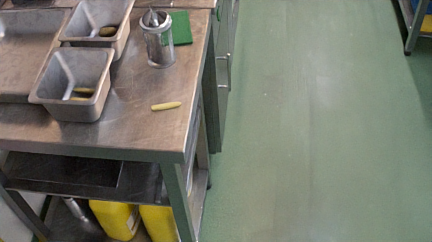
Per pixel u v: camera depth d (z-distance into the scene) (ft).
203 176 5.739
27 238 5.411
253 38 8.187
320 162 6.405
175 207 4.078
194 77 3.533
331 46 7.940
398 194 5.970
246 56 7.893
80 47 3.363
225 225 5.881
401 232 5.606
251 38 8.190
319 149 6.550
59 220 5.440
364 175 6.211
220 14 4.933
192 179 5.720
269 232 5.774
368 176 6.195
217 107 5.248
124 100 3.425
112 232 5.061
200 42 3.792
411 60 7.614
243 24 8.459
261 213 5.958
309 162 6.419
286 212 5.941
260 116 7.015
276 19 8.503
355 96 7.156
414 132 6.620
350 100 7.109
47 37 3.987
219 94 5.289
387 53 7.755
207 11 4.060
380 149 6.470
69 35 3.574
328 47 7.927
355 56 7.745
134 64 3.672
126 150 3.154
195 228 5.283
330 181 6.193
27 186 4.285
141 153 3.160
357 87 7.277
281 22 8.438
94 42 3.483
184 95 3.418
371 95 7.149
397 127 6.704
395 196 5.955
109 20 3.888
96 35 3.946
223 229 5.846
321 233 5.707
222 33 5.266
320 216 5.864
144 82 3.533
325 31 8.209
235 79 7.553
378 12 8.511
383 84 7.287
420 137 6.552
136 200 4.127
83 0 3.762
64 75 3.487
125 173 4.323
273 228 5.806
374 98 7.104
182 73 3.569
